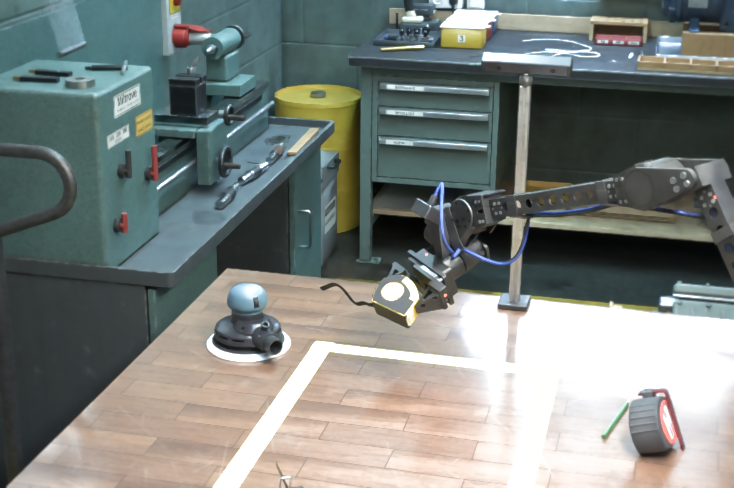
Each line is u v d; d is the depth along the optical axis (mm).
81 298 2941
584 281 5031
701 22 5278
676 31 5287
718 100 5367
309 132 4097
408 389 2199
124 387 2196
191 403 2141
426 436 2040
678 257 5300
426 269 2188
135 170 3006
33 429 3097
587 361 2313
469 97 4882
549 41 5218
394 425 2074
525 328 2453
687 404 2155
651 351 2357
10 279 2969
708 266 5203
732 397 2181
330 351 2343
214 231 3130
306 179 4077
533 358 2323
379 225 5653
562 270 5144
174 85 3449
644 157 5521
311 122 4194
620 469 1946
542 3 5405
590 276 5083
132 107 2955
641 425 1954
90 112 2778
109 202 2877
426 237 2276
